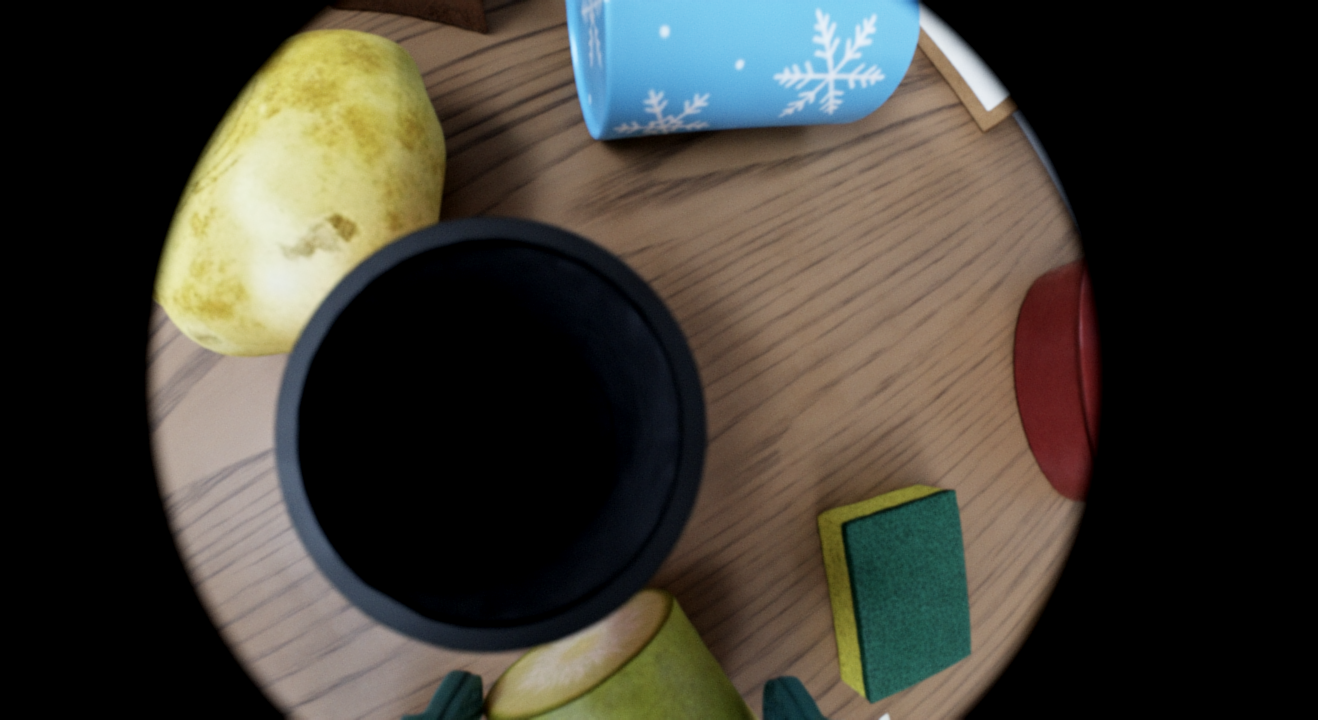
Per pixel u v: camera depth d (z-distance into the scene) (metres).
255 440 0.158
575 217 0.185
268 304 0.105
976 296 0.205
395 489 0.102
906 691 0.175
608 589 0.073
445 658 0.157
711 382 0.183
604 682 0.104
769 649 0.171
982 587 0.186
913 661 0.153
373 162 0.110
